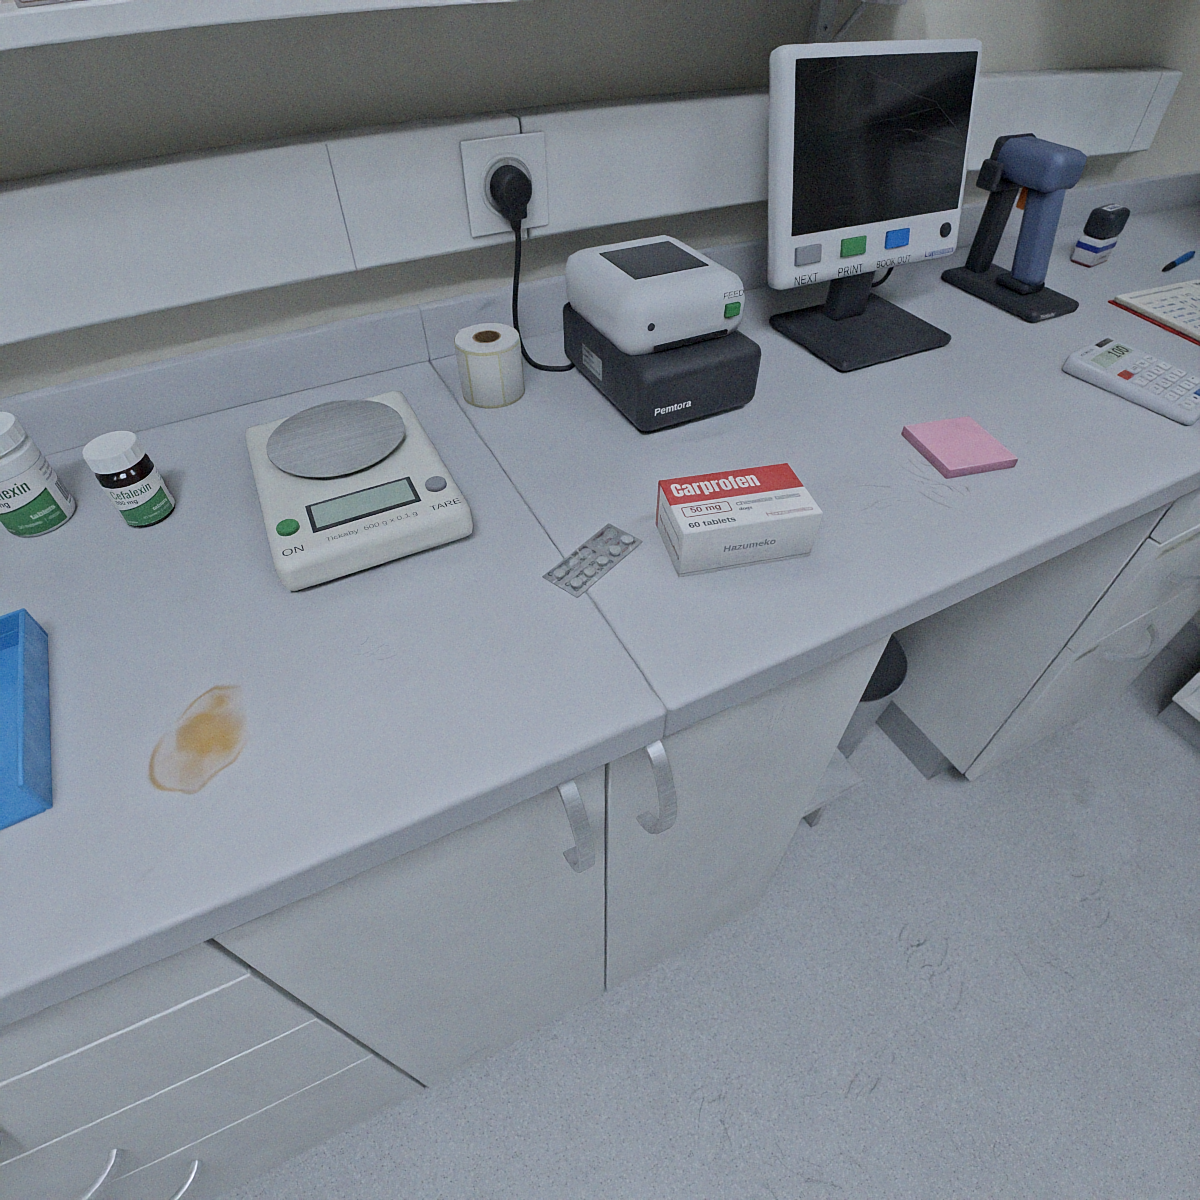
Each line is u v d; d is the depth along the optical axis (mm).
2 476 508
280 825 378
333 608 494
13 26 364
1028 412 683
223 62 519
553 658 462
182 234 547
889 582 512
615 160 670
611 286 604
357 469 536
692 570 512
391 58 569
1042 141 785
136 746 413
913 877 1244
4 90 469
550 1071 1036
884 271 943
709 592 505
